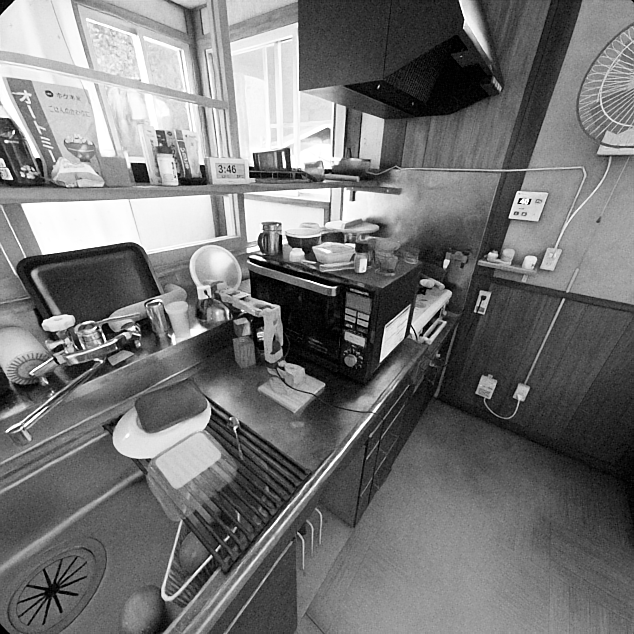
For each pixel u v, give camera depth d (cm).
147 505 76.7
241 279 141.9
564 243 138.0
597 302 138.1
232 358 105.2
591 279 137.0
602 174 123.2
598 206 127.1
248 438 73.7
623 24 106.4
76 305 89.2
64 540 69.7
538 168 133.6
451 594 113.7
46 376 73.8
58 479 69.1
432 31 81.9
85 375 72.3
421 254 180.8
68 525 72.0
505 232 150.0
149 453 68.1
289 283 96.3
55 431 72.3
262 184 111.2
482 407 192.6
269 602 70.9
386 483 152.7
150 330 98.2
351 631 103.8
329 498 127.0
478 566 122.0
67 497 71.6
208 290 87.5
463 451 171.7
